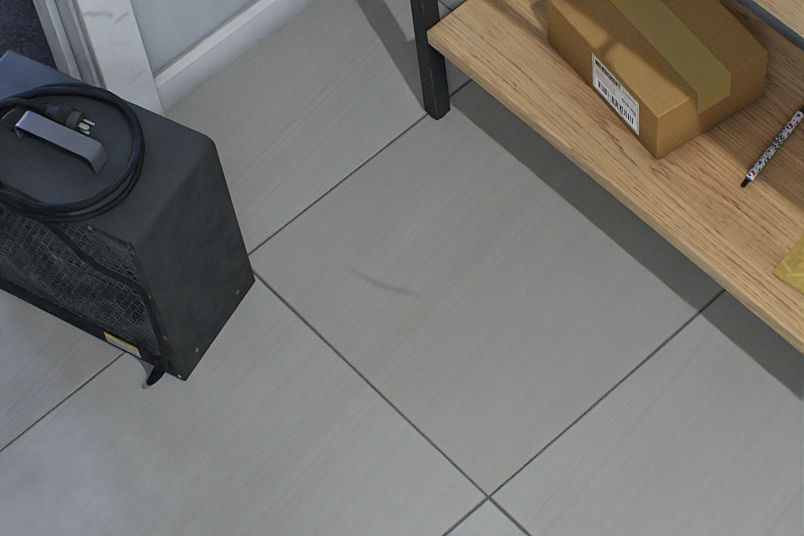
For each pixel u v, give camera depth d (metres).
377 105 2.626
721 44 2.286
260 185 2.574
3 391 2.444
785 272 2.213
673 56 2.282
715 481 2.294
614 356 2.395
